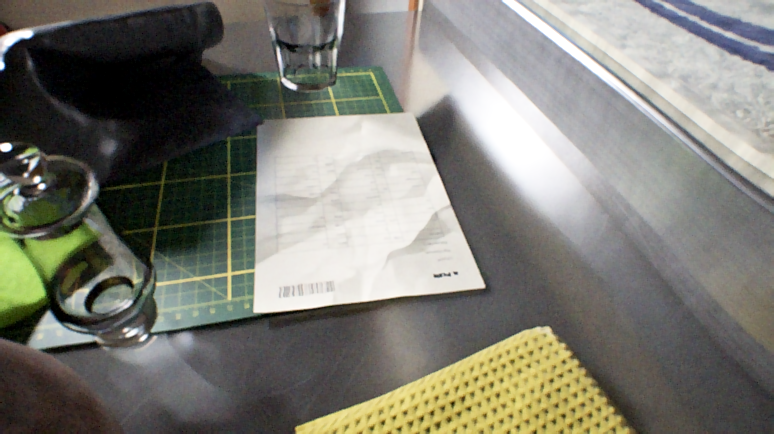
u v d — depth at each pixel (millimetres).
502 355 243
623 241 332
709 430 235
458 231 324
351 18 588
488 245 321
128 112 394
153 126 384
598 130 176
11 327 248
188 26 409
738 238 127
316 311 273
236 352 251
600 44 180
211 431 220
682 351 268
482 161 390
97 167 335
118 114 384
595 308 288
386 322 271
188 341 254
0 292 253
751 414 244
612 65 171
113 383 233
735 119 141
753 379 258
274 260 295
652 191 156
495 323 276
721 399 248
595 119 177
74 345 246
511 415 219
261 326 264
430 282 290
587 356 263
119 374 237
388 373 249
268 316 269
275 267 291
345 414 218
